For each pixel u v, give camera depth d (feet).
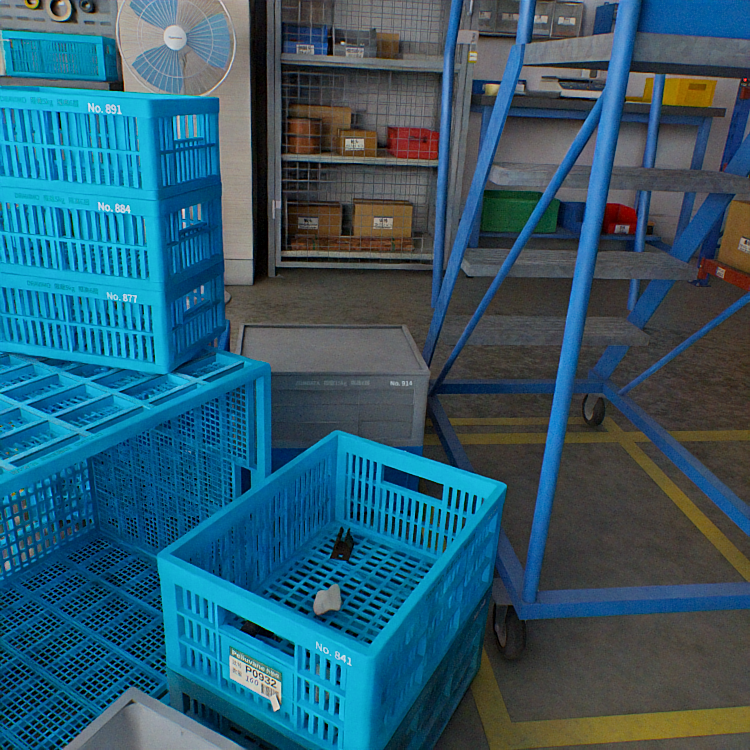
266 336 5.225
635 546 4.878
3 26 10.817
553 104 10.418
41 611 3.932
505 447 6.126
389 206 11.791
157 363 3.155
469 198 4.605
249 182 9.836
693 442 6.399
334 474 3.806
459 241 4.860
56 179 3.127
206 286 3.478
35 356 3.475
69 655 3.673
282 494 3.382
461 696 3.535
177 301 3.201
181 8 8.046
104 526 4.618
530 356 8.248
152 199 2.868
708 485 4.728
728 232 11.221
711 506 5.407
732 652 3.987
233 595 2.547
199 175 3.247
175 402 2.951
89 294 3.099
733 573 4.655
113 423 2.816
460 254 4.833
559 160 12.730
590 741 3.388
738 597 3.664
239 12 9.005
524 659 3.859
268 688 2.619
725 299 11.054
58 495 4.298
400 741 2.883
